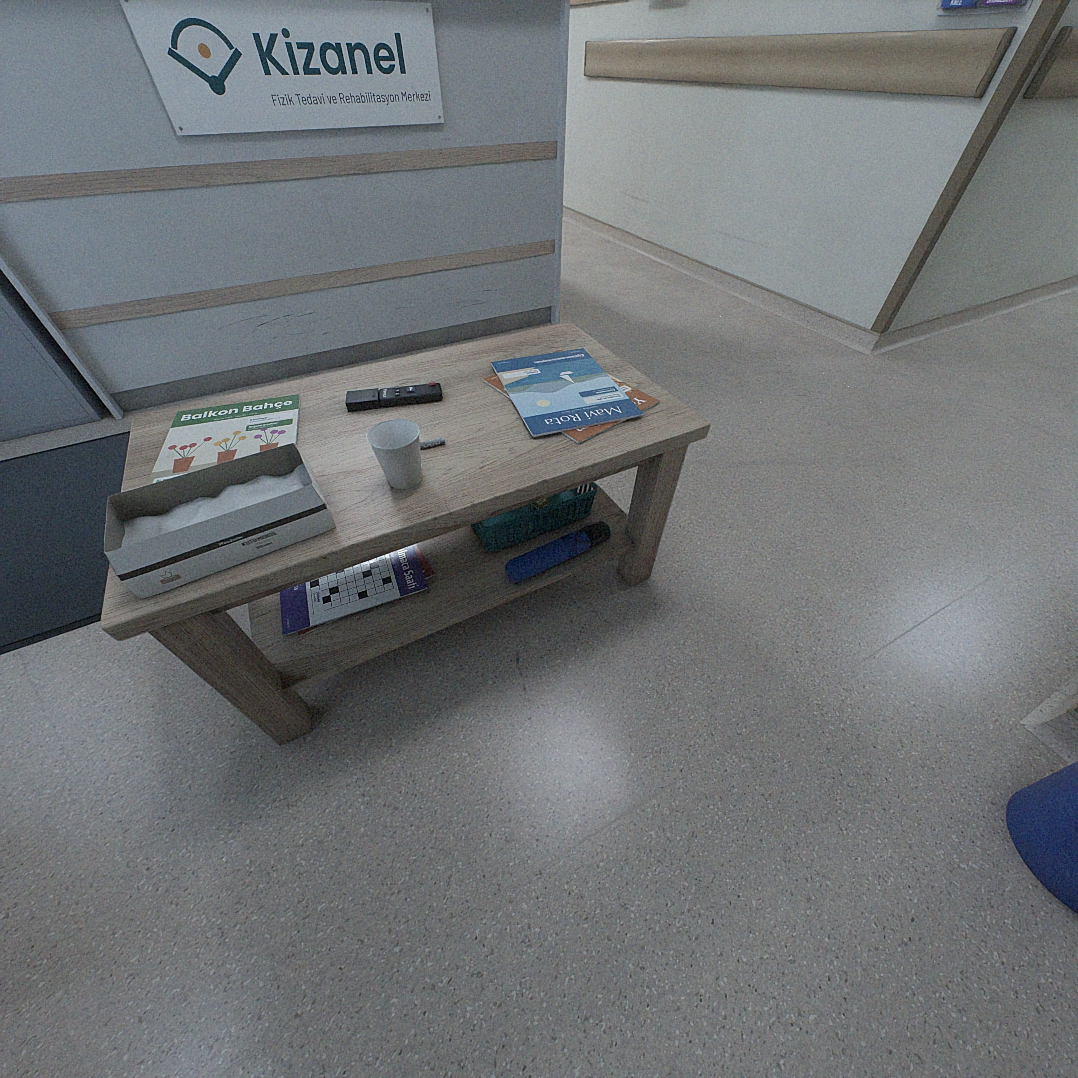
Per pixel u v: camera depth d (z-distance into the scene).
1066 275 2.395
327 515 0.598
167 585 0.540
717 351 1.993
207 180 1.356
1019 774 0.822
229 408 0.816
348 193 1.531
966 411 1.661
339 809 0.782
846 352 1.989
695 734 0.869
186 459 0.713
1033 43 1.322
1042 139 1.601
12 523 1.249
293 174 1.435
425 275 1.803
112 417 1.623
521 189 1.765
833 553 1.186
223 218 1.428
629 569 1.081
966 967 0.648
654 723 0.884
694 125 2.350
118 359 1.531
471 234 1.785
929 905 0.695
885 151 1.703
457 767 0.828
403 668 0.962
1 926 0.676
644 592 1.099
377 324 1.838
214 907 0.692
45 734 0.867
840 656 0.983
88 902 0.696
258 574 0.562
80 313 1.414
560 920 0.682
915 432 1.568
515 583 0.941
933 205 1.635
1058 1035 0.603
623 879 0.716
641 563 1.053
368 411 0.819
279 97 1.311
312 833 0.758
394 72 1.387
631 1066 0.584
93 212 1.296
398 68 1.385
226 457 0.717
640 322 2.208
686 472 1.415
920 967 0.648
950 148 1.548
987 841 0.752
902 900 0.699
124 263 1.391
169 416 0.806
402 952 0.658
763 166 2.114
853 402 1.702
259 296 1.596
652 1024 0.609
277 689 0.759
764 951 0.659
